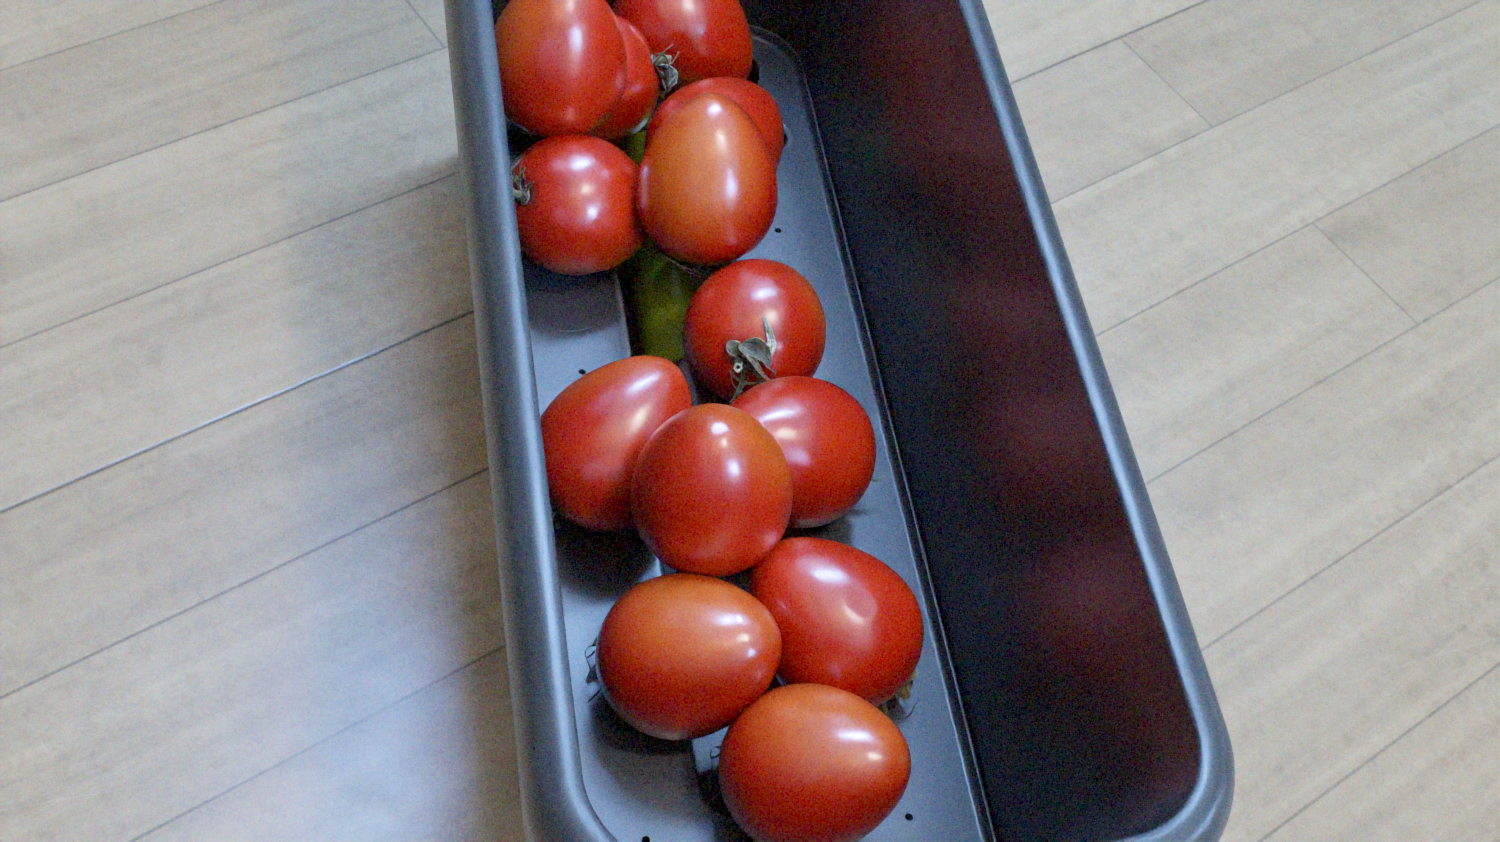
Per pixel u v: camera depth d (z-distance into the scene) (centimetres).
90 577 69.7
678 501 60.4
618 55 71.9
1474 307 90.8
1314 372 86.4
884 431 73.7
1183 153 93.8
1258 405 84.6
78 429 73.4
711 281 70.6
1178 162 93.3
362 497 73.8
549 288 75.2
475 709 69.2
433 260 81.5
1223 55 98.9
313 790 66.2
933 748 65.7
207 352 76.6
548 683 48.3
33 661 67.4
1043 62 96.1
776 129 76.7
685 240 70.9
